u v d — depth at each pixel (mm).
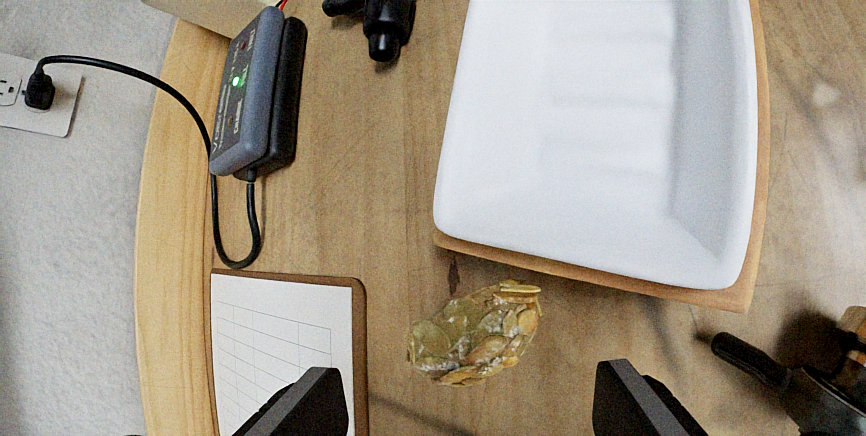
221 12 288
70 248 235
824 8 73
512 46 113
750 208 60
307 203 229
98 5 248
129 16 282
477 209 108
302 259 227
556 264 98
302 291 216
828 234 76
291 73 238
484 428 142
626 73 102
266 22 222
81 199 247
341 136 216
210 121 356
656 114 96
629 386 65
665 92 93
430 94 178
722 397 92
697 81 82
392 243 182
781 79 87
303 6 274
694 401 97
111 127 275
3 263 176
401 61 193
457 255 160
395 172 186
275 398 77
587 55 110
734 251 62
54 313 213
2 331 166
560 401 126
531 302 117
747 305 67
